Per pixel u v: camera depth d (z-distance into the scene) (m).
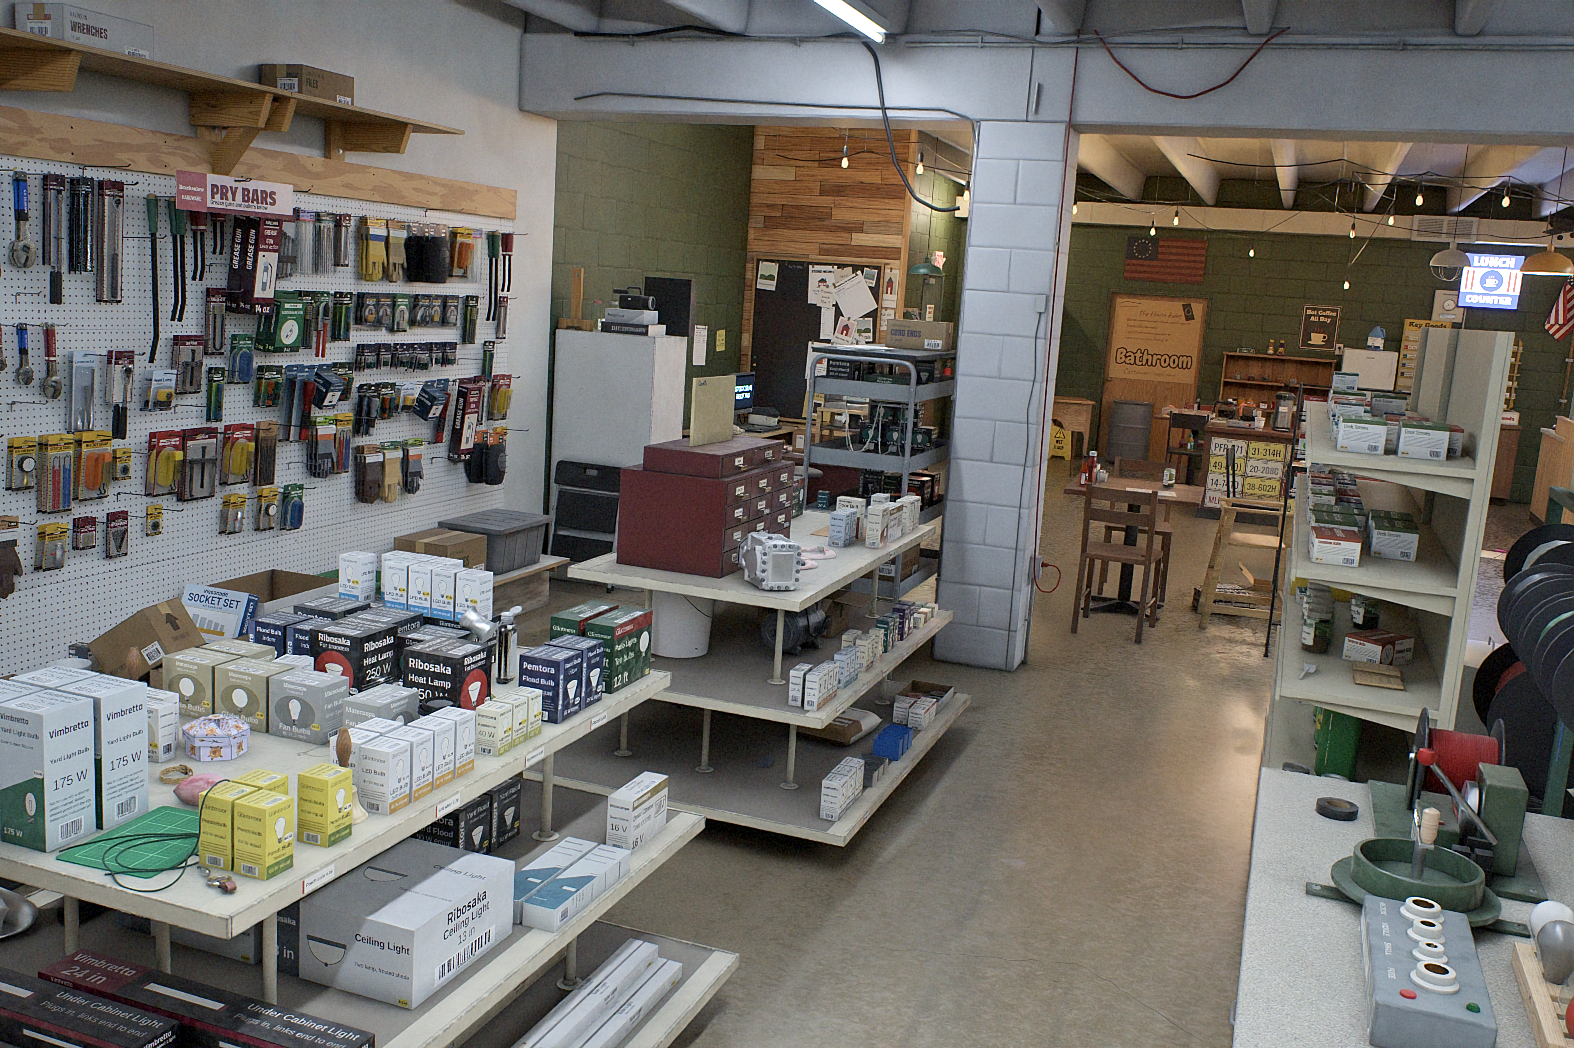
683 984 3.272
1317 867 2.302
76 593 4.918
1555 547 3.601
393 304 6.382
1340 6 5.916
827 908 4.063
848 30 6.672
